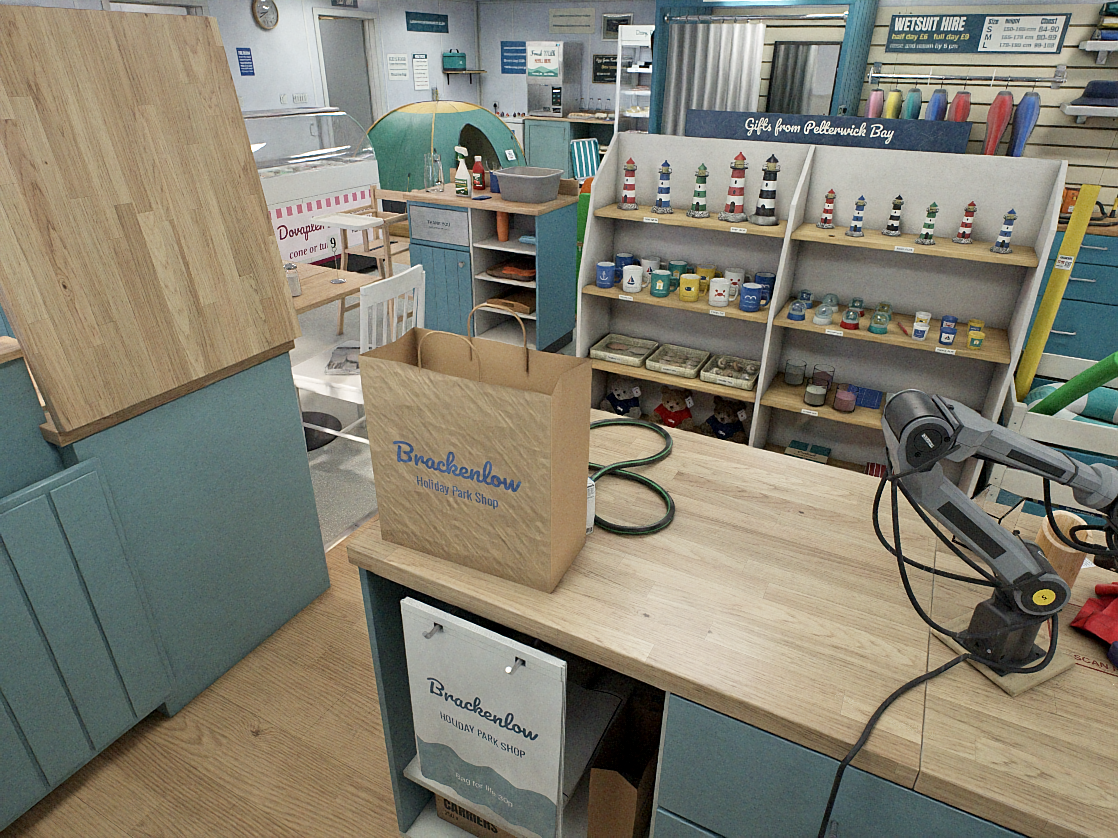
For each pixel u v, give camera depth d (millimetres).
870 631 1019
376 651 1308
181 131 1651
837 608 1060
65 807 1717
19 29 1352
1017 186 2344
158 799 1739
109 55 1497
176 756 1845
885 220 2568
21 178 1378
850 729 869
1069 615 1054
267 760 1838
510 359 1099
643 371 2970
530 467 990
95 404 1540
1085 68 3811
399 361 1116
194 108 1674
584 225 4551
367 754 1858
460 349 1131
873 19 4069
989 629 938
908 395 867
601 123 9886
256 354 1892
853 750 839
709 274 2859
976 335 2362
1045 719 886
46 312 1439
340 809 1722
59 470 1601
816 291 2784
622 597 1076
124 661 1736
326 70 8973
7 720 1513
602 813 1294
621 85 9563
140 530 1739
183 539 1857
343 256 4405
